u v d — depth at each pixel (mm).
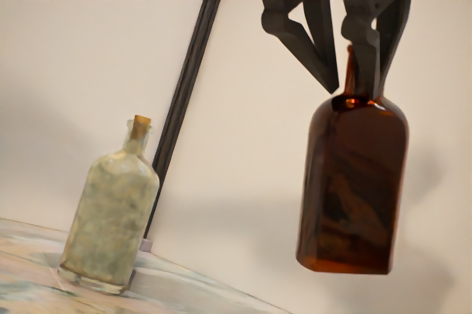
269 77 1237
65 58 1209
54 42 1192
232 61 1303
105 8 1239
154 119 1335
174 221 1306
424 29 1066
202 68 1349
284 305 1114
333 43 593
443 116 1015
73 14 1205
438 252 975
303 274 1104
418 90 1049
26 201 1208
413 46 1071
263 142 1214
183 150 1332
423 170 1016
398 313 992
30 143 1195
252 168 1216
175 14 1327
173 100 1348
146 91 1315
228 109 1282
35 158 1205
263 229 1172
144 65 1304
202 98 1331
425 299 972
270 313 1032
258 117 1233
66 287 774
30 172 1203
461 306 940
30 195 1210
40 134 1203
